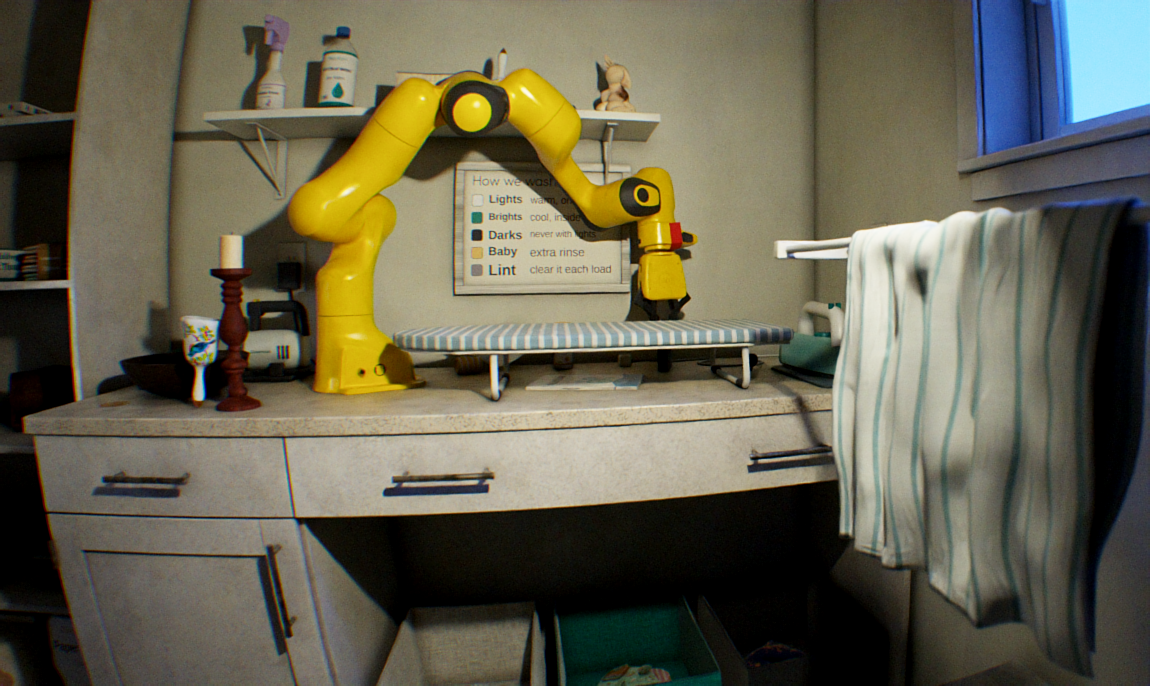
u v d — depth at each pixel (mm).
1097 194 811
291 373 1101
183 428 715
